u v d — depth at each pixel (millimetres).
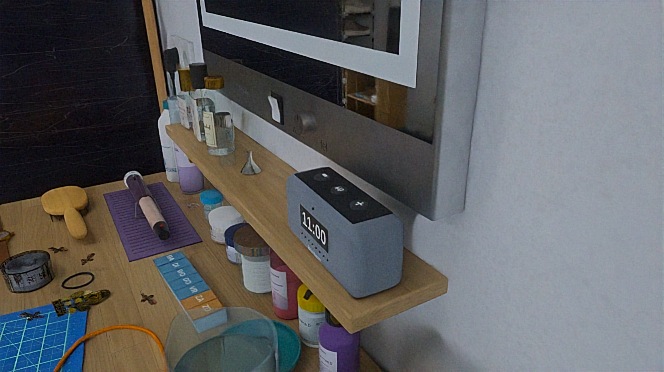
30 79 1127
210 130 727
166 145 1038
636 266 294
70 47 1145
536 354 379
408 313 525
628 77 274
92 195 1020
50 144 1194
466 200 408
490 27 348
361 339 638
